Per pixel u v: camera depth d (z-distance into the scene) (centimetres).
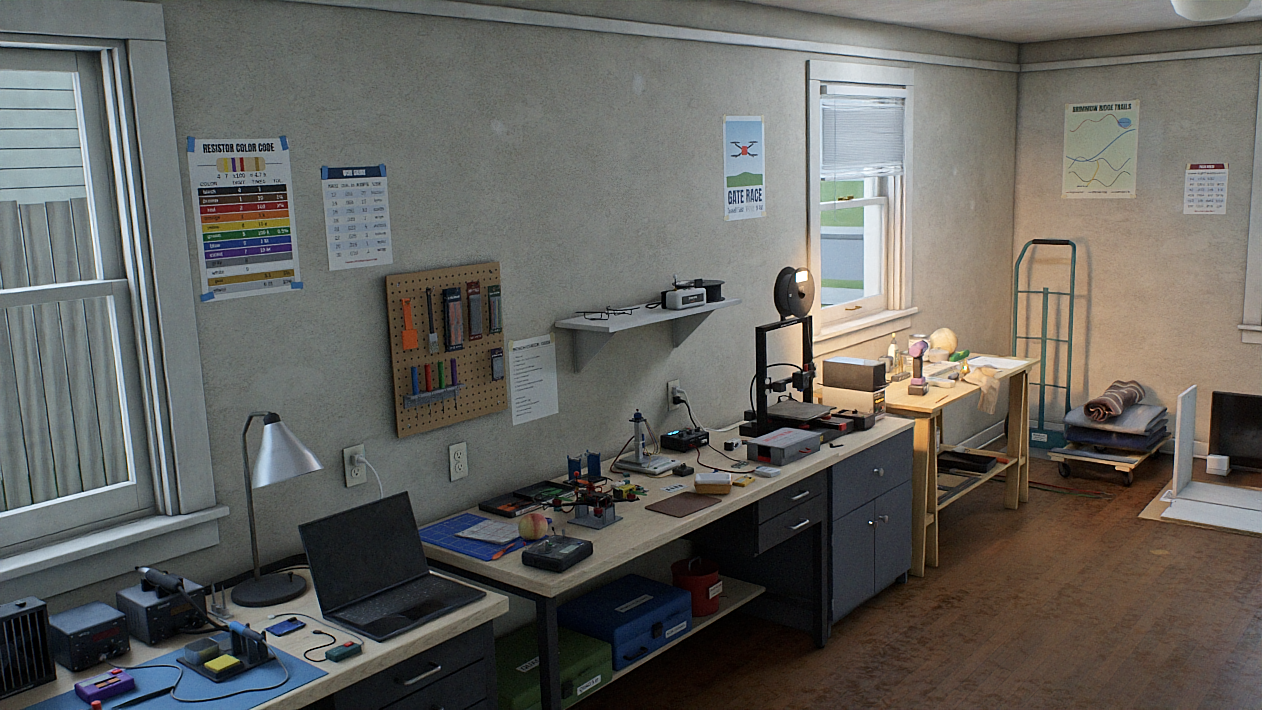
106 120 255.6
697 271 424.5
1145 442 578.1
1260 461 582.4
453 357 329.1
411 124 312.0
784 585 420.4
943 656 393.0
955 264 611.9
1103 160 633.9
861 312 544.3
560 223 362.9
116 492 261.7
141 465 265.9
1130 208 628.5
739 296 448.5
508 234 345.1
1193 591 441.5
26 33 231.8
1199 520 516.5
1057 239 637.0
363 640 239.5
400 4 303.0
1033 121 656.4
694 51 410.7
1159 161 614.5
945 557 487.5
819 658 394.9
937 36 568.7
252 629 230.5
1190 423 563.0
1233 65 583.2
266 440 251.0
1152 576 458.1
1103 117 630.1
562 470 374.5
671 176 406.6
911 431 446.7
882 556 436.2
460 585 265.7
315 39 285.5
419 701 245.9
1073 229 651.3
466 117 327.5
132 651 238.1
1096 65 626.5
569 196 365.1
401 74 307.7
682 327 413.4
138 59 248.7
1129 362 642.6
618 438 396.3
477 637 258.2
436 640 244.2
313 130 287.5
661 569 423.6
